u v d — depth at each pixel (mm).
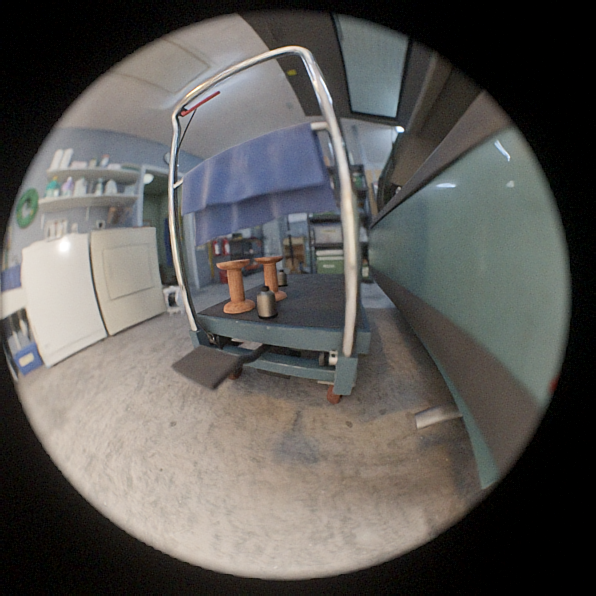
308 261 4646
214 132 1593
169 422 323
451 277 137
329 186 211
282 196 237
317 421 368
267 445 300
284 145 183
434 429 210
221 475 197
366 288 1792
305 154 181
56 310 324
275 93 962
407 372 472
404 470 145
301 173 194
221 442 297
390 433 267
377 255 607
